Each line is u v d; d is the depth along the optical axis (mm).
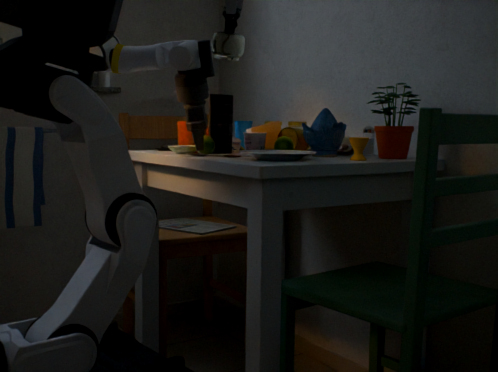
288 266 2281
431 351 1734
